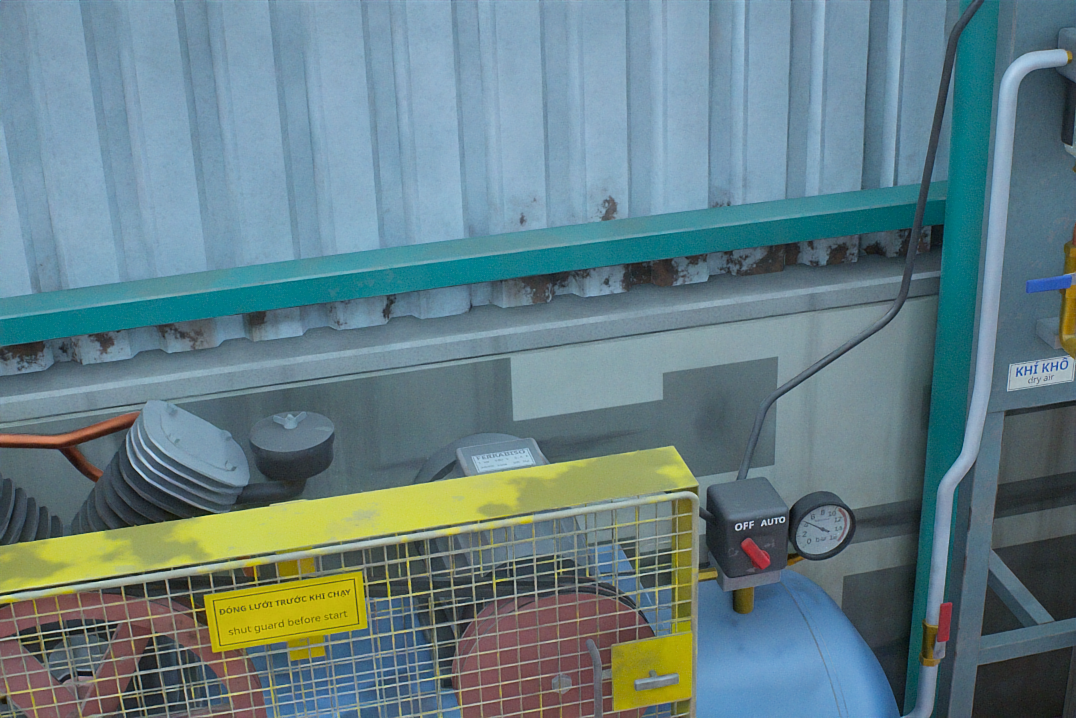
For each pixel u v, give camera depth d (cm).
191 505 191.0
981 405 215.2
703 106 247.7
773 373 261.7
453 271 241.5
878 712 213.6
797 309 257.5
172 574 165.3
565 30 239.7
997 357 219.9
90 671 182.3
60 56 222.3
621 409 258.0
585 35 238.7
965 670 243.5
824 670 213.6
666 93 245.6
